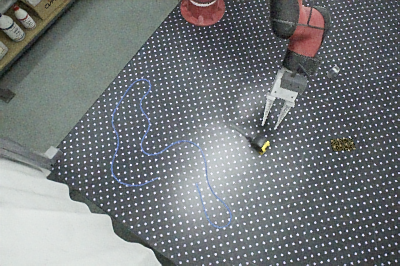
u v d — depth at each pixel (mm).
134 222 912
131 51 1996
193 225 906
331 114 1040
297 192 940
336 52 1137
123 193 946
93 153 997
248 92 1077
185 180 959
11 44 1767
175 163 981
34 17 1842
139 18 2102
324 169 967
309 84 1086
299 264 862
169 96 1075
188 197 938
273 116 1040
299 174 961
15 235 429
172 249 882
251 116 1041
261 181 954
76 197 1635
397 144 995
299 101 1061
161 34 1181
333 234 892
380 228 896
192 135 1017
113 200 938
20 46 1760
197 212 921
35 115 1826
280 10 641
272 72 1108
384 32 1170
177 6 1234
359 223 902
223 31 1182
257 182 953
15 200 559
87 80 1915
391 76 1094
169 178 962
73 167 980
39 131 1786
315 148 994
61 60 1976
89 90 1887
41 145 1752
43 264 387
